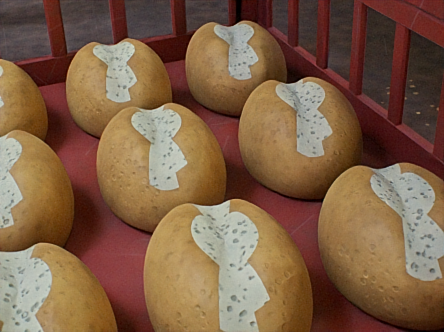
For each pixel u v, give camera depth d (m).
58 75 0.559
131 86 0.464
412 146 0.426
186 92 0.538
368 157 0.448
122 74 0.470
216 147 0.394
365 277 0.314
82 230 0.392
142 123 0.399
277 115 0.404
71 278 0.285
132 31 0.682
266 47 0.493
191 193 0.371
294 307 0.286
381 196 0.327
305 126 0.401
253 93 0.436
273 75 0.491
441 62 0.594
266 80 0.487
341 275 0.328
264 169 0.409
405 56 0.415
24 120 0.447
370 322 0.324
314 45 0.636
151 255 0.313
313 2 0.735
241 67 0.486
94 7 0.746
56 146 0.474
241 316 0.281
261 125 0.408
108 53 0.491
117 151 0.383
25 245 0.350
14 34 0.686
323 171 0.394
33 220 0.350
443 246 0.306
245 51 0.493
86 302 0.280
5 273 0.292
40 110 0.464
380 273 0.309
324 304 0.335
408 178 0.341
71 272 0.289
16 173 0.357
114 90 0.462
